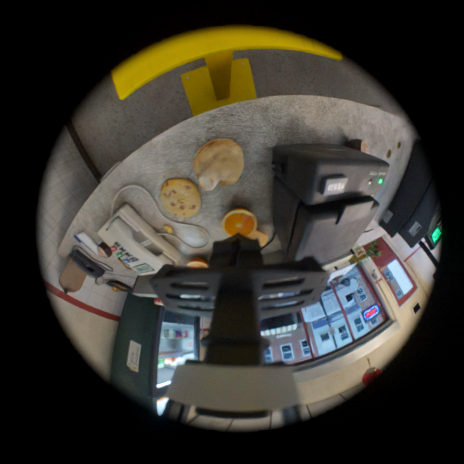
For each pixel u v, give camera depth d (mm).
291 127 143
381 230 414
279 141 160
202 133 143
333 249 162
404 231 222
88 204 175
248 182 210
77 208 526
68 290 246
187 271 87
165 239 298
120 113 473
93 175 686
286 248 207
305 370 953
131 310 733
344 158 77
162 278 73
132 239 201
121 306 762
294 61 352
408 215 189
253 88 551
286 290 74
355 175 84
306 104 113
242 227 239
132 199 200
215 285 72
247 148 167
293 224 159
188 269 89
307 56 291
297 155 102
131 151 746
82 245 278
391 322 801
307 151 101
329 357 1009
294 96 107
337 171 82
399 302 931
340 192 92
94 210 192
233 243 120
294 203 138
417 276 886
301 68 390
